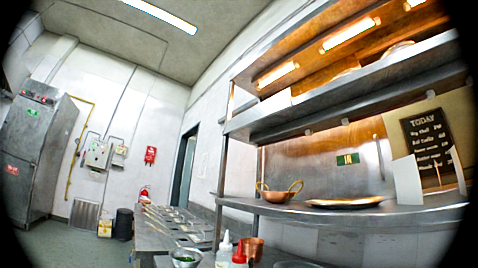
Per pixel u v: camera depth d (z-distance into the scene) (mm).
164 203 2426
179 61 2666
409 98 236
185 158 2729
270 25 1336
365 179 405
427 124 815
